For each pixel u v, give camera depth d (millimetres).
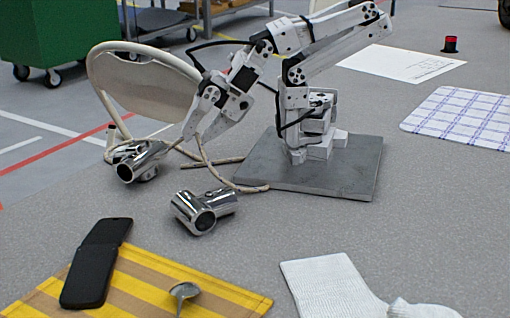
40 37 3187
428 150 765
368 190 641
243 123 876
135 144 690
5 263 546
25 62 3347
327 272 515
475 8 1725
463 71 1107
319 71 654
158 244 570
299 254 548
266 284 506
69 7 3316
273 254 549
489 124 839
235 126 865
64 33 3327
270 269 526
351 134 795
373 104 942
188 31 4395
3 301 493
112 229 574
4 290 508
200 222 599
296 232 584
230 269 528
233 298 483
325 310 467
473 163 724
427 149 768
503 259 532
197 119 678
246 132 842
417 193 655
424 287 496
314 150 713
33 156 2493
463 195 647
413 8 1751
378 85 1037
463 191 656
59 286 504
